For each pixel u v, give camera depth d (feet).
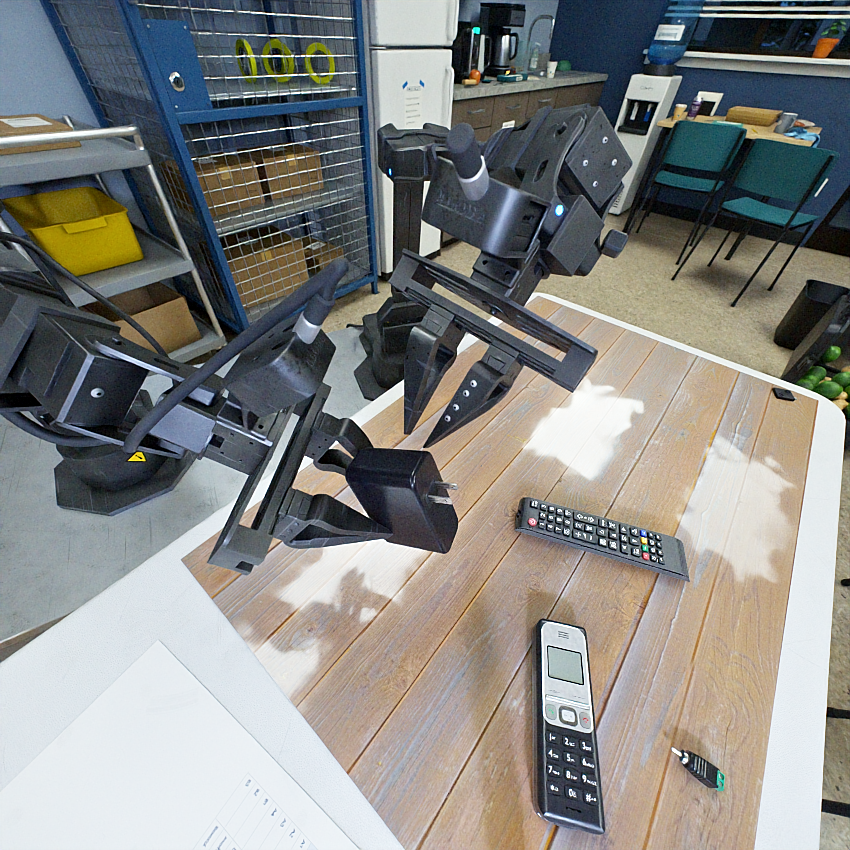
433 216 0.548
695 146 8.054
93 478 1.914
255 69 4.995
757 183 7.031
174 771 0.996
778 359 6.655
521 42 10.437
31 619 1.576
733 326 7.372
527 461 1.748
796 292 8.466
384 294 7.744
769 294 8.358
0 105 4.465
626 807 0.980
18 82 4.484
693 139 8.010
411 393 0.887
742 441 1.889
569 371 0.749
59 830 0.922
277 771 1.002
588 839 0.939
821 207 9.752
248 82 5.176
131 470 1.951
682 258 9.567
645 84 9.685
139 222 5.939
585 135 0.725
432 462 0.858
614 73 10.846
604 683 1.162
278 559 1.387
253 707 1.094
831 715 3.082
